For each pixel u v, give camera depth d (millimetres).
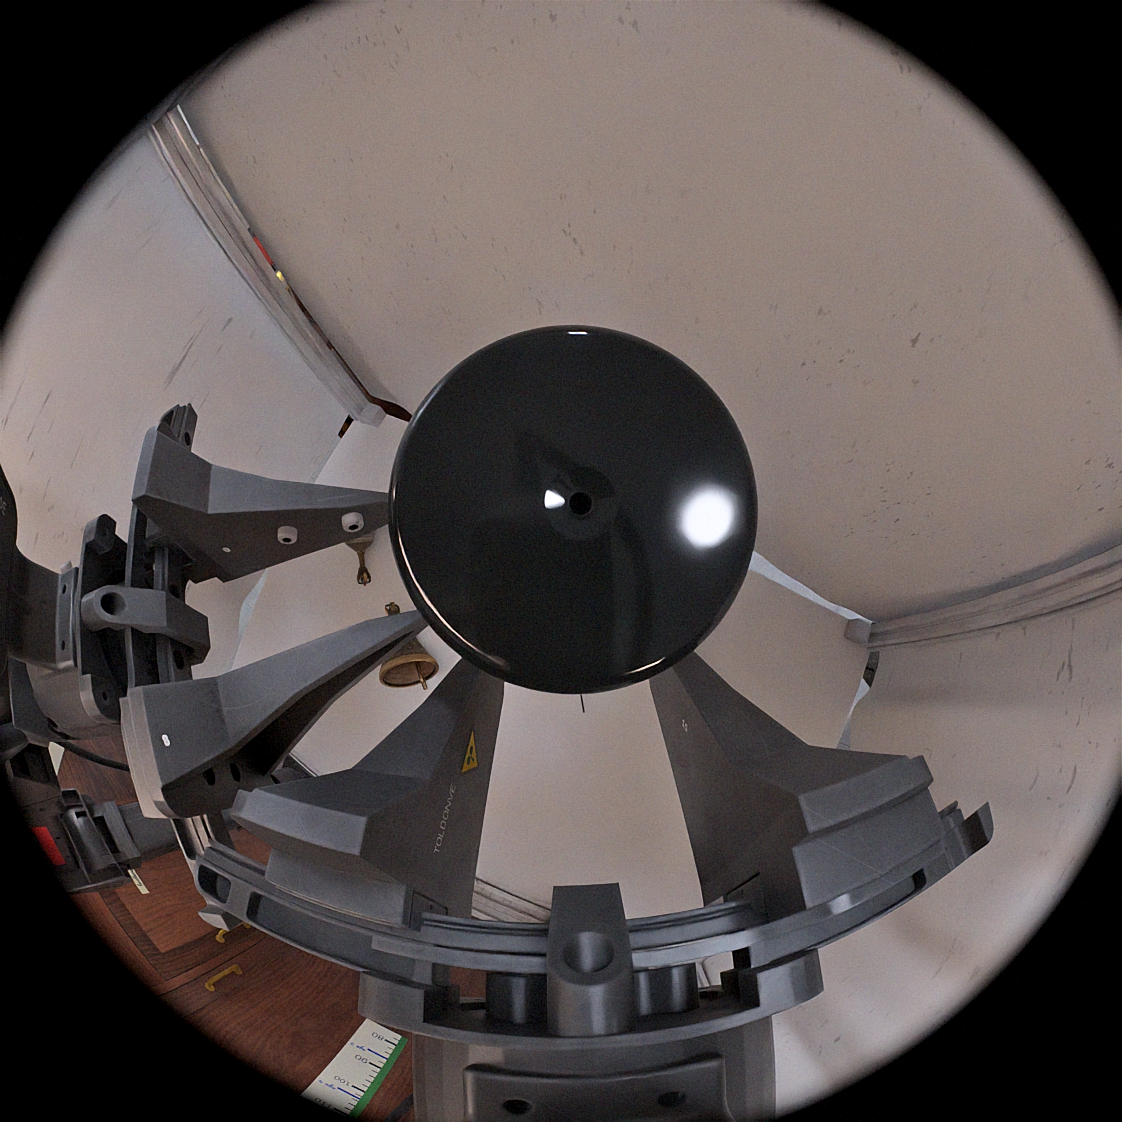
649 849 431
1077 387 61
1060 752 94
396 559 62
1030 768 124
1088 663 95
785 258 148
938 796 223
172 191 121
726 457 64
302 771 436
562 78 90
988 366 116
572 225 188
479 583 62
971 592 283
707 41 50
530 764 470
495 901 395
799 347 195
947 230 73
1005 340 94
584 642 64
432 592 62
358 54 65
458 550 62
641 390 62
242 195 192
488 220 202
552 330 61
